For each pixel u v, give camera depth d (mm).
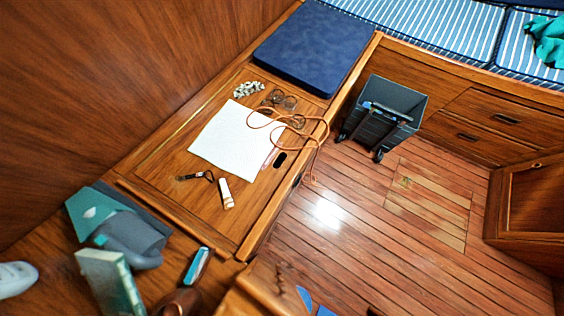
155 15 565
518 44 1055
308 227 1155
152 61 617
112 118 602
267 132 778
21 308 524
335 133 1456
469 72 1032
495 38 1080
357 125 1233
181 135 750
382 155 1312
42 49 431
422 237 1179
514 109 1074
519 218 1103
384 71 1247
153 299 536
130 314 460
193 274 525
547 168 1130
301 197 1230
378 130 1201
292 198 1223
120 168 680
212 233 611
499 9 1187
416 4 1163
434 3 1176
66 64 467
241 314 367
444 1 1192
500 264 1154
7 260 562
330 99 881
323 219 1181
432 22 1099
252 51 980
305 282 1037
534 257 1080
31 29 411
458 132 1319
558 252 968
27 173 514
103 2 468
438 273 1106
